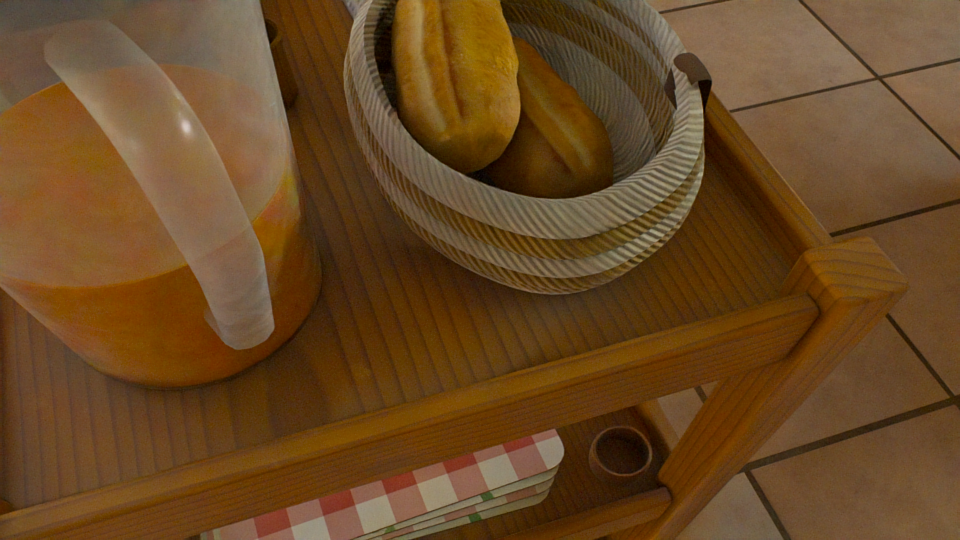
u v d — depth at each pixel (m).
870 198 1.349
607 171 0.358
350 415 0.325
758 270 0.371
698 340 0.323
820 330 0.340
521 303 0.359
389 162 0.324
